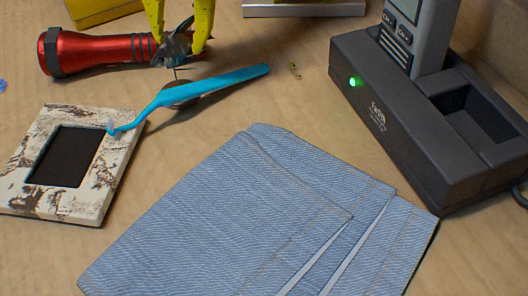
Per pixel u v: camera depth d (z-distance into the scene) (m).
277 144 0.392
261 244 0.336
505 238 0.344
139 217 0.351
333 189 0.367
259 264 0.326
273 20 0.529
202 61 0.486
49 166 0.389
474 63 0.473
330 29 0.515
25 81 0.476
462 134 0.388
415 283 0.324
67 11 0.558
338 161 0.381
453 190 0.326
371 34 0.431
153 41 0.463
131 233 0.338
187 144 0.413
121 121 0.412
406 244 0.337
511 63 0.439
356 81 0.406
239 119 0.431
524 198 0.355
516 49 0.427
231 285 0.316
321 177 0.374
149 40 0.462
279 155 0.386
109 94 0.458
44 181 0.379
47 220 0.365
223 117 0.433
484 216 0.357
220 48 0.499
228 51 0.495
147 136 0.420
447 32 0.367
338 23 0.522
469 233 0.348
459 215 0.358
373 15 0.531
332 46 0.430
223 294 0.312
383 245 0.338
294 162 0.383
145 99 0.452
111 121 0.390
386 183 0.367
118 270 0.321
